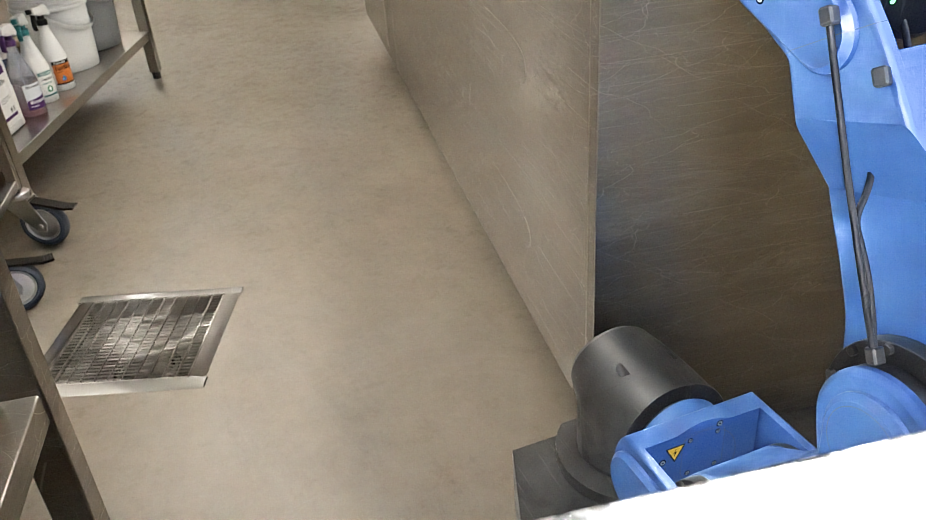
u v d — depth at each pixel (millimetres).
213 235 2165
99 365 1819
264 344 1724
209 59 3609
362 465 1401
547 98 1221
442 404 1525
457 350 1666
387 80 3204
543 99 1242
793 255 1212
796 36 547
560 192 1237
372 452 1427
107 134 2871
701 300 1213
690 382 992
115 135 2858
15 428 733
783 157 1122
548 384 1556
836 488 144
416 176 2410
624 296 1176
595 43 991
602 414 1028
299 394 1575
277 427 1497
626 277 1160
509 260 1662
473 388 1559
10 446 713
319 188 2379
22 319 757
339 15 4159
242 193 2381
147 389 1614
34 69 2513
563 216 1243
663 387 985
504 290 1849
